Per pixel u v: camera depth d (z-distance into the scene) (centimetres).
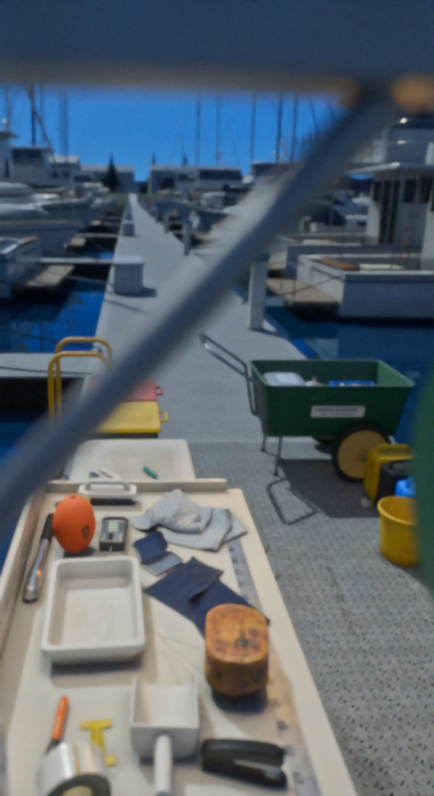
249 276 25.5
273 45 21.4
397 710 220.3
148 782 95.8
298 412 385.3
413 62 21.9
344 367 438.8
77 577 143.8
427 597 283.1
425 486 37.0
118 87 24.2
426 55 21.8
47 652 115.5
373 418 390.2
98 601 137.5
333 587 289.1
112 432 305.5
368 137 23.9
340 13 21.3
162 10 20.9
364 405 386.1
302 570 301.7
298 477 401.8
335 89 23.6
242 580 146.2
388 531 305.9
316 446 452.4
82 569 143.6
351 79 22.0
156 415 323.6
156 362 25.9
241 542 162.5
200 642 125.9
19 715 107.5
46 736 103.5
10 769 97.5
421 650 249.9
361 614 270.7
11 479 27.1
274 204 24.4
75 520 150.0
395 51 21.7
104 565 144.0
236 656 108.1
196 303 25.2
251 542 162.6
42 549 152.4
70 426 26.4
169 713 108.1
